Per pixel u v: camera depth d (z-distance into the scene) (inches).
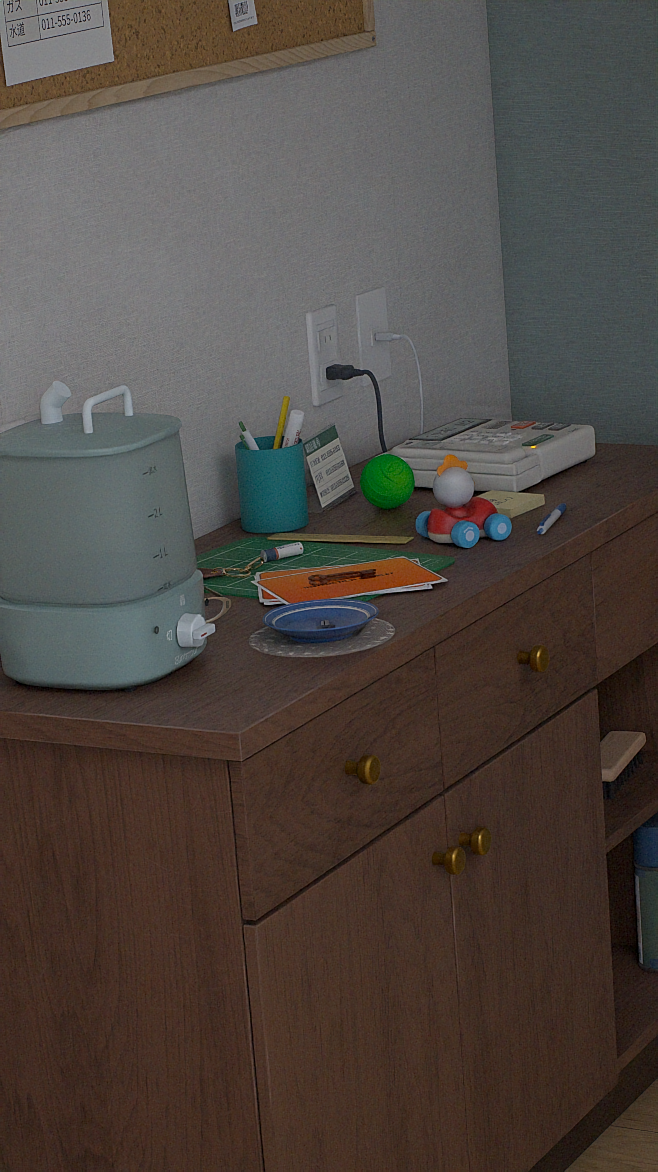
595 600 138.46
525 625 132.02
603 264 165.28
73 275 131.23
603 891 141.20
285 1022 115.27
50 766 115.56
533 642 132.85
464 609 125.97
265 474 139.53
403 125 157.08
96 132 132.15
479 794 128.97
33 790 116.26
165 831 113.71
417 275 159.41
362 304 153.94
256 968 113.38
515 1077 133.84
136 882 115.00
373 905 121.04
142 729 112.42
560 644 135.36
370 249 154.71
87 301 132.31
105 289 133.50
